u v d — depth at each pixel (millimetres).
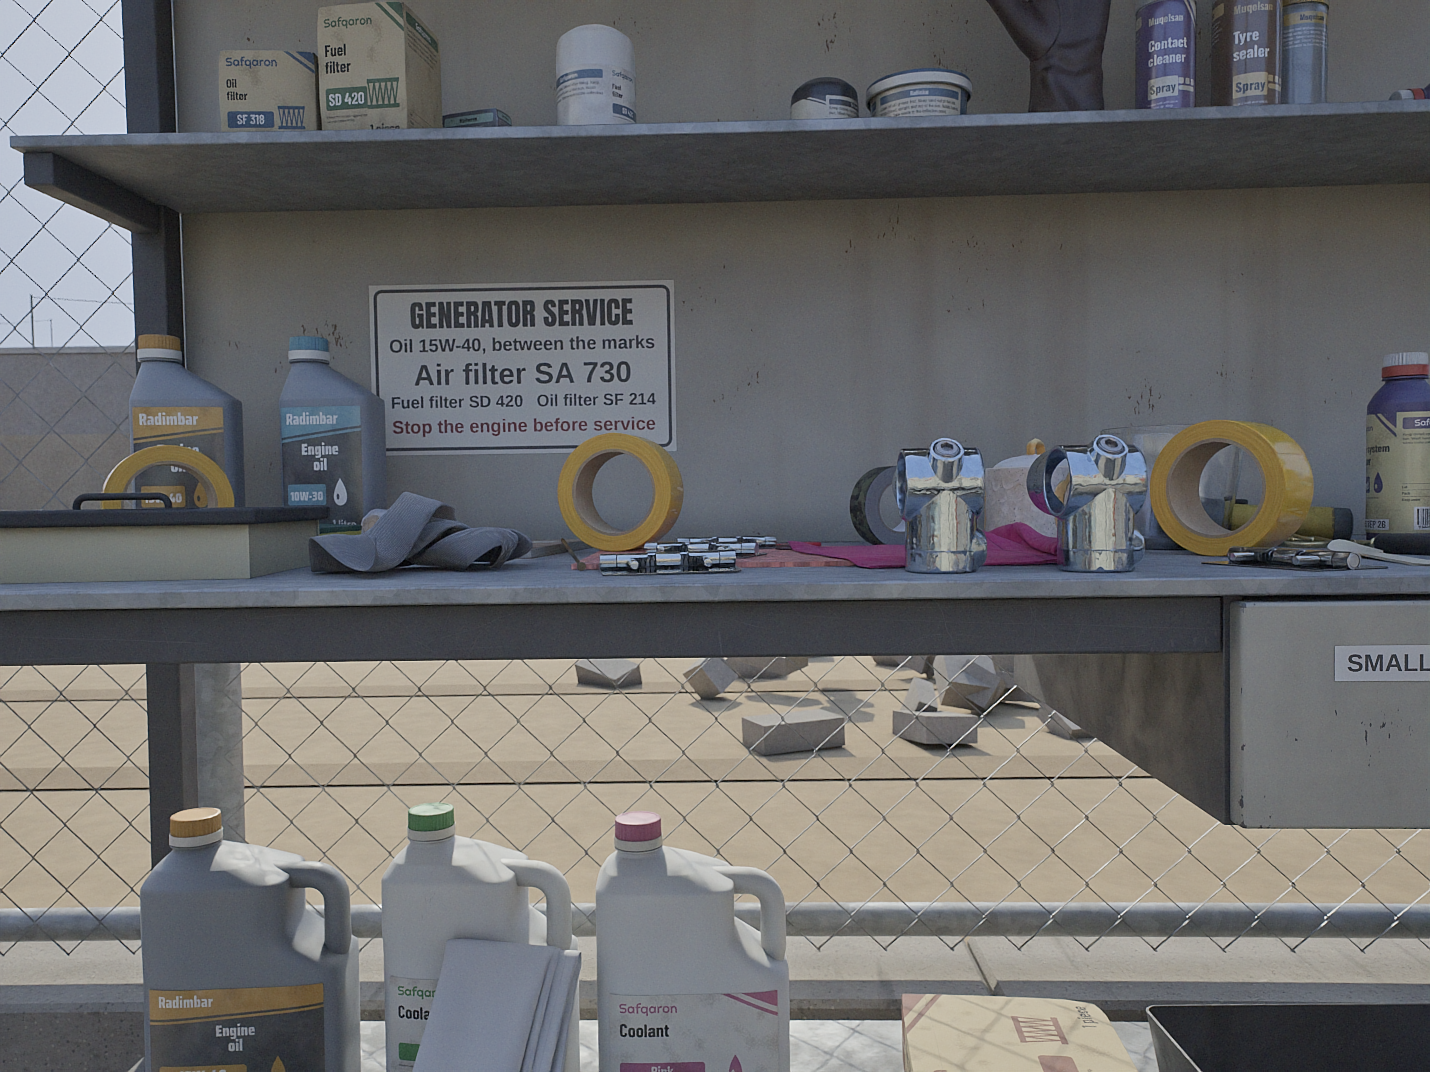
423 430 1281
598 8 1258
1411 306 1242
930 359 1260
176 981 1062
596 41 1089
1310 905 1399
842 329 1262
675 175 1154
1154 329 1251
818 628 698
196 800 1298
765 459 1270
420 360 1278
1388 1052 1126
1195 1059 1125
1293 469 855
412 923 1082
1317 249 1243
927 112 1111
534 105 1264
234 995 1063
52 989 1393
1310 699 675
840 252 1259
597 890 1052
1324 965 1407
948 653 697
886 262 1258
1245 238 1245
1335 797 676
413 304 1276
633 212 1265
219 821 1111
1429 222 1238
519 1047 981
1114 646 693
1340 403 1248
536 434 1277
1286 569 729
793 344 1264
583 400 1274
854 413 1265
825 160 1110
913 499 736
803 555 914
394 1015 1090
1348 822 677
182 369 1156
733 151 1077
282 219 1277
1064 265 1252
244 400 1286
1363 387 1247
